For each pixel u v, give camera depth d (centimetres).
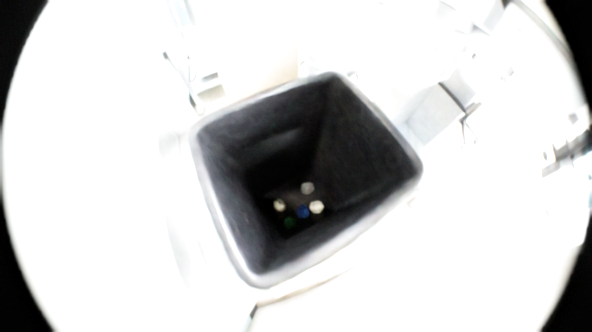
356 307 32.5
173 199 61.6
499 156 91.0
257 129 35.7
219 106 97.9
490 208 71.9
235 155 39.4
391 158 29.2
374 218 20.5
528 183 79.1
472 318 8.9
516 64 6.5
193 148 24.0
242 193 41.9
